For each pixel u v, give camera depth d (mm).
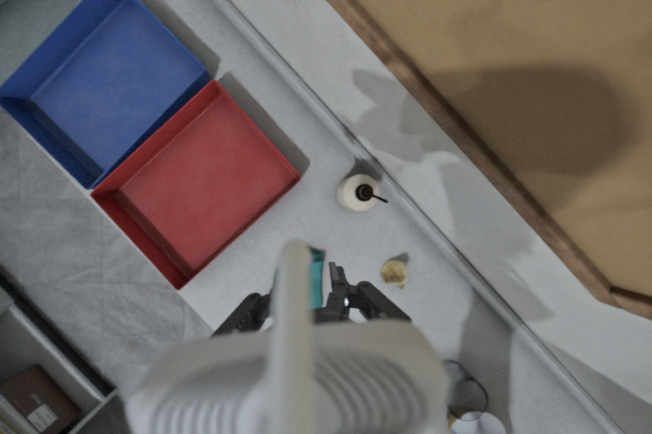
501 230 345
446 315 633
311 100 551
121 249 1526
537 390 639
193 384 74
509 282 462
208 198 619
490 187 292
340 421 74
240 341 85
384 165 539
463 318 633
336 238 627
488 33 150
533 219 231
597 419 613
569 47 124
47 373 1431
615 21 106
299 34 397
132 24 607
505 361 636
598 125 140
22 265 1526
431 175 392
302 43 413
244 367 76
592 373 467
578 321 361
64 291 1531
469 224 414
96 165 615
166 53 609
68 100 611
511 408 640
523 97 162
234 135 615
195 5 611
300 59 473
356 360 76
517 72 154
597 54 118
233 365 77
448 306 632
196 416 76
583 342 400
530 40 136
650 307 197
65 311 1534
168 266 598
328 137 620
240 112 611
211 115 614
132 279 1531
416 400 72
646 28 100
